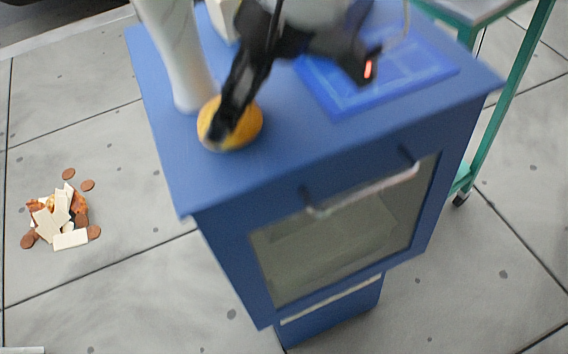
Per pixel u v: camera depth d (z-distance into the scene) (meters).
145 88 0.529
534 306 1.250
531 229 1.411
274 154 0.439
